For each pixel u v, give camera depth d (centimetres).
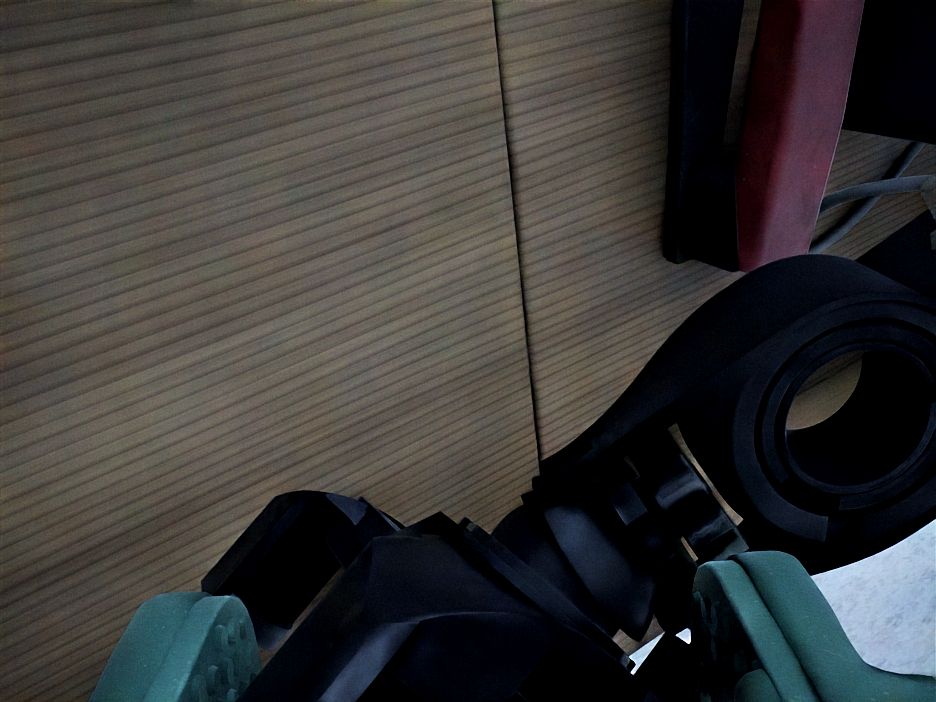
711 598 9.7
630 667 11.2
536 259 31.6
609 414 11.6
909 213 44.6
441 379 31.1
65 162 21.8
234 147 24.1
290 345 27.2
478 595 8.7
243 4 22.9
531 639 8.6
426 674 8.3
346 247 27.1
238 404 26.9
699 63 31.6
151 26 21.8
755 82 29.2
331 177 26.0
